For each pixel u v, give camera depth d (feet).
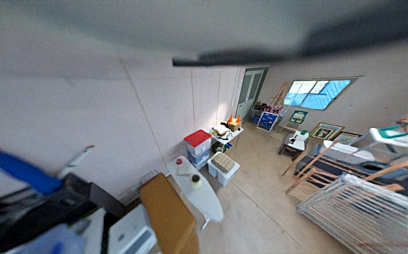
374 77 9.183
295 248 5.095
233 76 8.440
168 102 5.313
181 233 3.340
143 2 0.313
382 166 5.579
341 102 10.380
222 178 6.749
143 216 4.105
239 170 8.223
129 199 6.310
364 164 5.864
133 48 1.497
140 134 5.006
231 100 9.909
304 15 0.761
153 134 5.474
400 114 9.246
